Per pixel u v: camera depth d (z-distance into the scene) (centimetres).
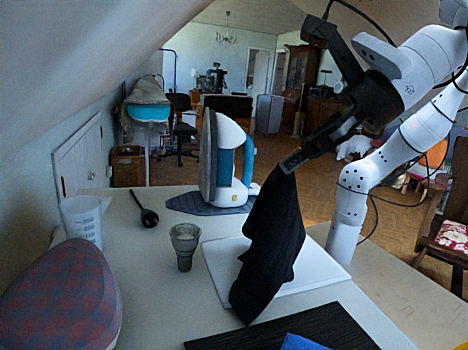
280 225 36.9
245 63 748.6
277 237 36.7
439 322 59.0
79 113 125.7
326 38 31.6
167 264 46.2
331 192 298.7
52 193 86.5
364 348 32.4
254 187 83.7
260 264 36.1
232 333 33.8
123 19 44.6
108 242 50.2
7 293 26.0
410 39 30.2
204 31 684.4
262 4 460.0
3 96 26.2
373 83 30.4
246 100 546.8
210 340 32.5
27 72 27.2
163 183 279.4
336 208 79.3
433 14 221.9
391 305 65.0
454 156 160.3
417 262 139.9
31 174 69.5
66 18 24.2
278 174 37.7
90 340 24.5
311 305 40.0
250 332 34.2
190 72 690.3
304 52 568.3
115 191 71.8
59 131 95.1
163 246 50.9
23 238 62.5
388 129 407.1
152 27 87.0
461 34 26.4
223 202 66.3
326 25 31.4
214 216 63.9
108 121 227.7
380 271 78.5
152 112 210.4
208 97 498.9
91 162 149.6
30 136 62.6
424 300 66.7
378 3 268.1
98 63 61.9
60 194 91.7
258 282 36.2
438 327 57.5
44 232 77.4
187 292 40.5
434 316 61.1
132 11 44.7
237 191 66.5
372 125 31.9
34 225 70.1
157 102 245.7
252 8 494.2
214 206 67.5
